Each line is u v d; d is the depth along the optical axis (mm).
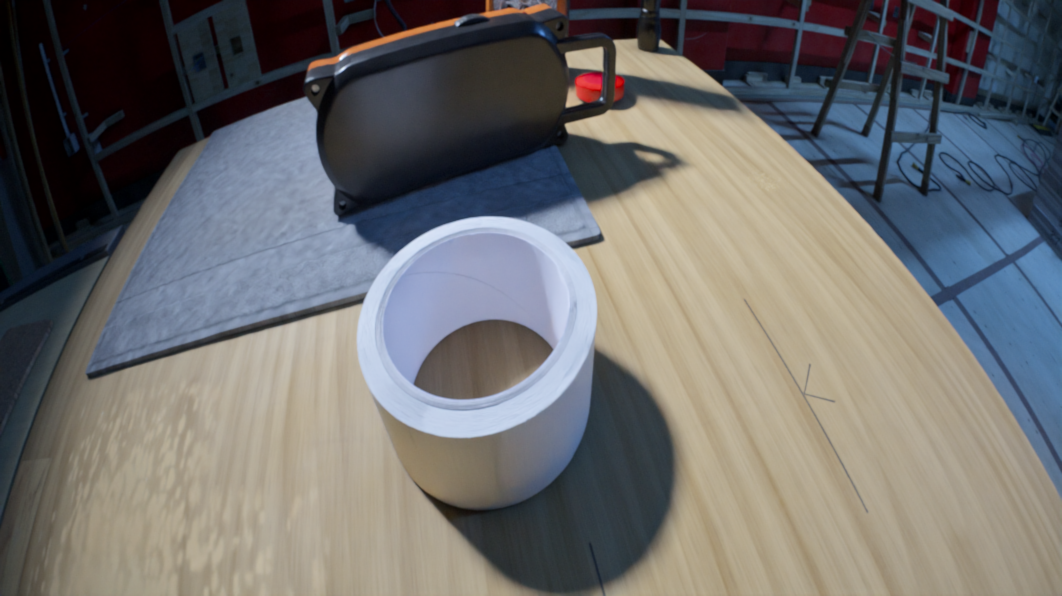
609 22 2200
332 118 248
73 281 265
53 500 127
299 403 194
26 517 112
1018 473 132
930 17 2461
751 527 151
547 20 286
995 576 105
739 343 214
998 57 2589
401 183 293
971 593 106
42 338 206
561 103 318
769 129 382
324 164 263
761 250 262
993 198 1759
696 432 182
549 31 289
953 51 2646
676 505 161
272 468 169
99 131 1533
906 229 1511
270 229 287
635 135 364
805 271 248
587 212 284
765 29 2370
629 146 351
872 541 137
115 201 1854
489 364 211
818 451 169
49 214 1649
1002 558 109
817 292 236
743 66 2485
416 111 272
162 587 121
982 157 2159
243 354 213
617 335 221
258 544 145
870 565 130
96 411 175
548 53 292
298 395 197
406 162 287
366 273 250
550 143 339
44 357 198
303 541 149
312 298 237
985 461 144
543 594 141
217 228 294
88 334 219
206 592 126
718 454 174
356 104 251
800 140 2005
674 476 170
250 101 1918
